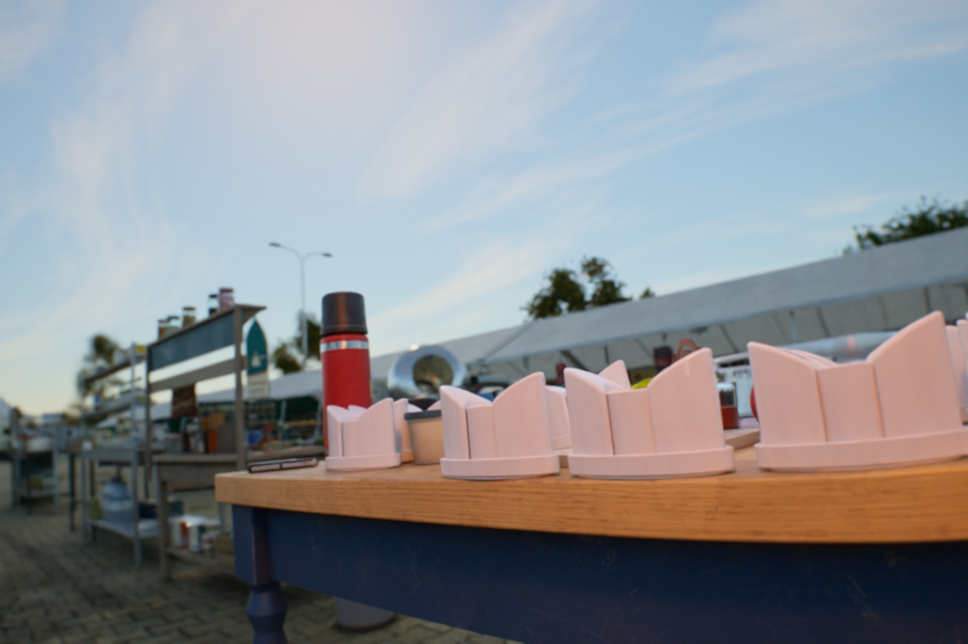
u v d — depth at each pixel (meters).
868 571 0.308
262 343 10.934
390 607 0.578
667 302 10.709
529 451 0.443
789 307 7.802
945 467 0.260
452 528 0.529
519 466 0.440
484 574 0.499
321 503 0.604
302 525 0.695
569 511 0.403
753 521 0.321
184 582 2.979
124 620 2.308
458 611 0.516
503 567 0.486
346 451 0.679
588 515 0.393
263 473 0.744
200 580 3.009
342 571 0.635
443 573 0.532
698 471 0.352
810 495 0.301
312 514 0.682
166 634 2.136
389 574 0.582
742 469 0.363
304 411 21.381
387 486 0.535
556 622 0.447
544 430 0.444
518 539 0.478
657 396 0.371
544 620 0.454
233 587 2.845
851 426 0.300
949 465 0.262
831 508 0.294
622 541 0.416
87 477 13.228
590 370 14.872
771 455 0.334
